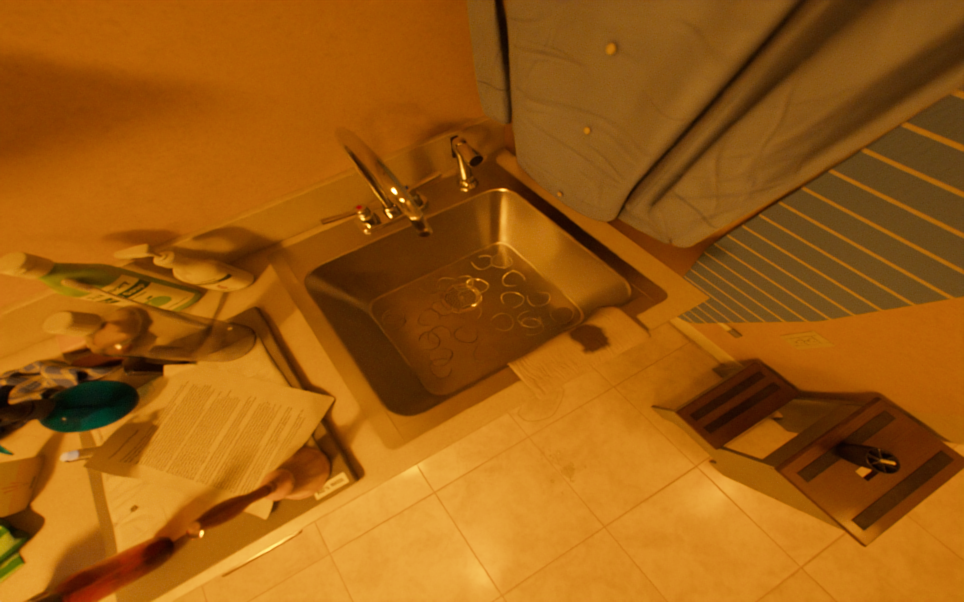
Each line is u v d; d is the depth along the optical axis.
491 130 0.632
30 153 0.343
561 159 0.428
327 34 0.377
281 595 1.061
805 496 0.729
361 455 0.443
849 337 0.793
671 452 1.172
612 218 0.452
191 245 0.530
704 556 1.035
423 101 0.518
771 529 1.054
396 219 0.609
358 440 0.452
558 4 0.282
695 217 0.312
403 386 0.599
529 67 0.350
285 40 0.363
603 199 0.406
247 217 0.534
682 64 0.236
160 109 0.363
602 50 0.281
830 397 0.979
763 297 0.828
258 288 0.578
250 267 0.600
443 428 0.452
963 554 0.996
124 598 0.379
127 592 0.382
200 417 0.468
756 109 0.219
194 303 0.572
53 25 0.277
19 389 0.477
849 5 0.170
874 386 0.833
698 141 0.264
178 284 0.542
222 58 0.350
